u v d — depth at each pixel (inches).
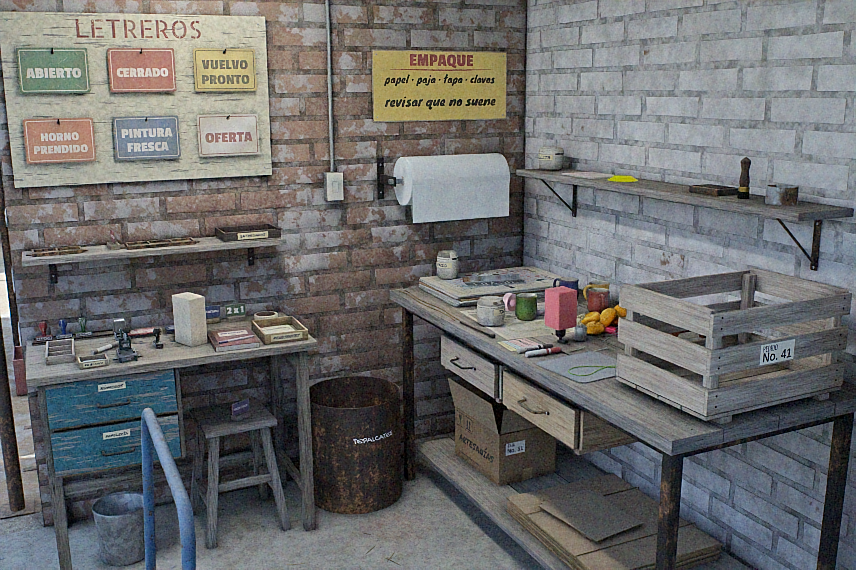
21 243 122.97
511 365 107.04
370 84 140.49
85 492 134.07
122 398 114.59
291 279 141.48
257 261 138.43
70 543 127.58
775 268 104.24
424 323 153.82
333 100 138.39
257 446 137.93
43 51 117.93
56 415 111.37
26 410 182.27
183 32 125.85
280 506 130.81
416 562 122.34
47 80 118.82
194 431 139.65
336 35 136.43
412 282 151.15
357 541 128.25
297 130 136.90
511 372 110.63
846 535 98.22
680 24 115.15
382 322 150.27
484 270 156.78
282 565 121.69
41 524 133.39
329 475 135.95
